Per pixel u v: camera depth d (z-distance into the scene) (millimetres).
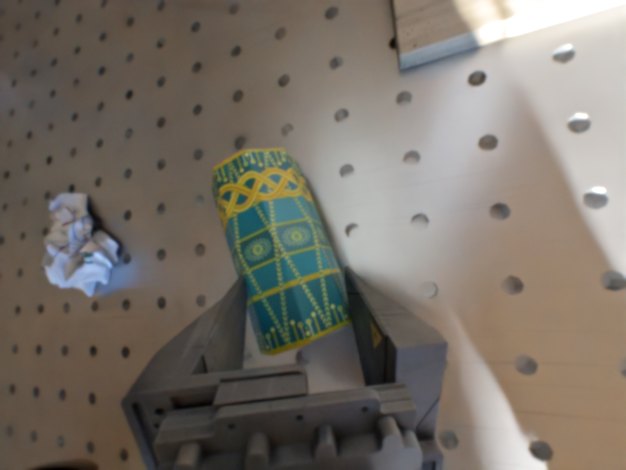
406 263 188
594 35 165
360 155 207
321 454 73
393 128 201
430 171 189
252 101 247
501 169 174
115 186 299
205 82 269
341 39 222
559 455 151
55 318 311
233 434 75
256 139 241
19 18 410
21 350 327
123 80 312
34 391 313
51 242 301
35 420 306
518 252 167
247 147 244
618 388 146
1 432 325
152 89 294
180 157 270
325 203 213
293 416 75
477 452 164
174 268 259
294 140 228
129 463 254
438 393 103
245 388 82
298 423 76
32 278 334
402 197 194
